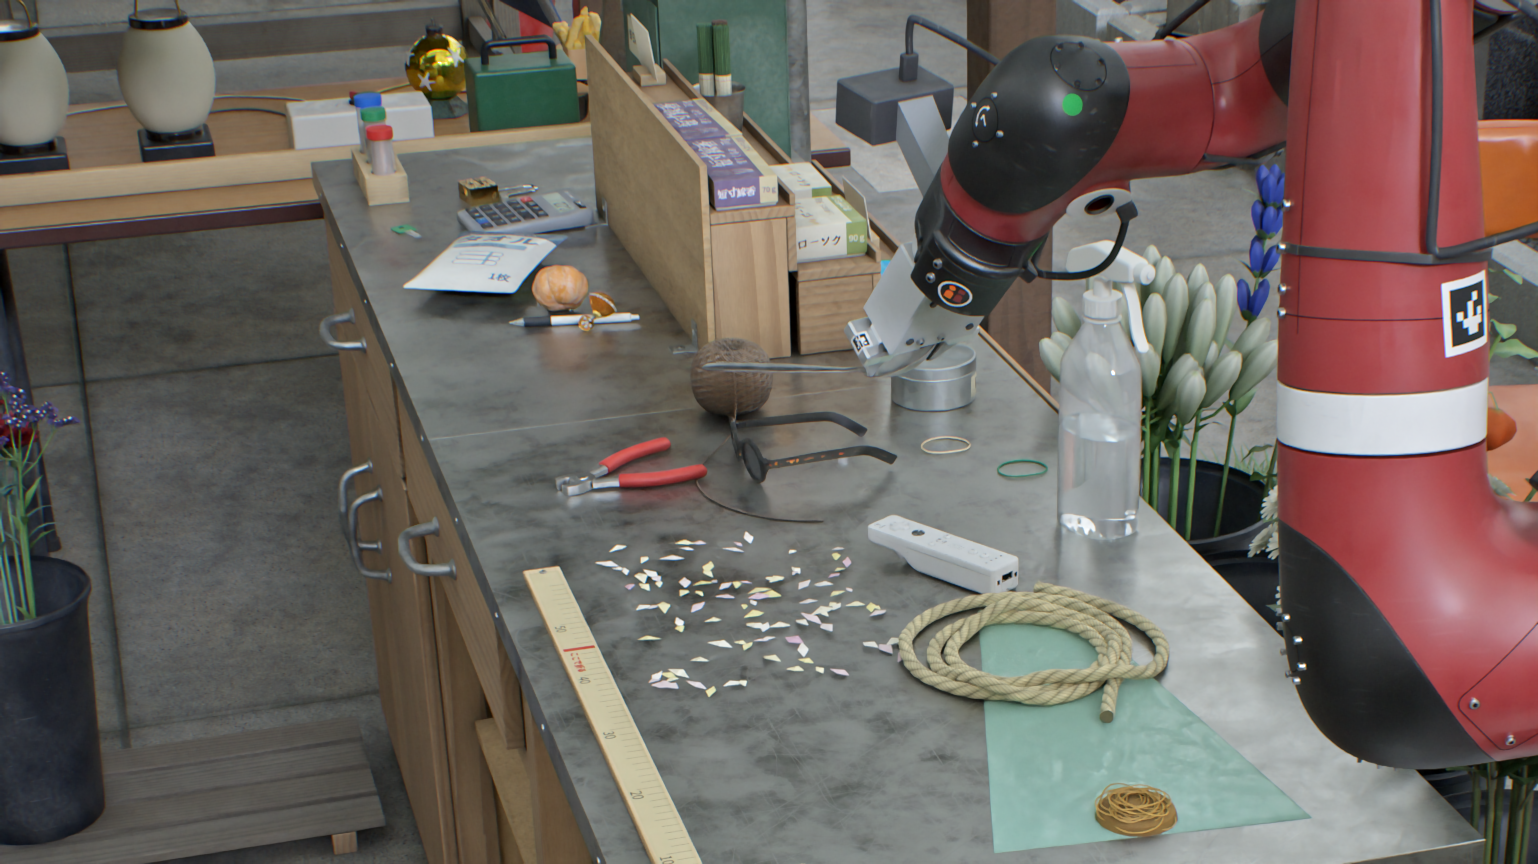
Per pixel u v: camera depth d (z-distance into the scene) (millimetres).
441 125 4190
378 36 6949
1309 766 2053
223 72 7411
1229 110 1723
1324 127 1352
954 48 7496
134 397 5222
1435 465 1381
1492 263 5328
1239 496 2888
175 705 4069
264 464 4908
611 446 2656
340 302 3483
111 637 4292
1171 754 2075
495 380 2825
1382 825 1973
